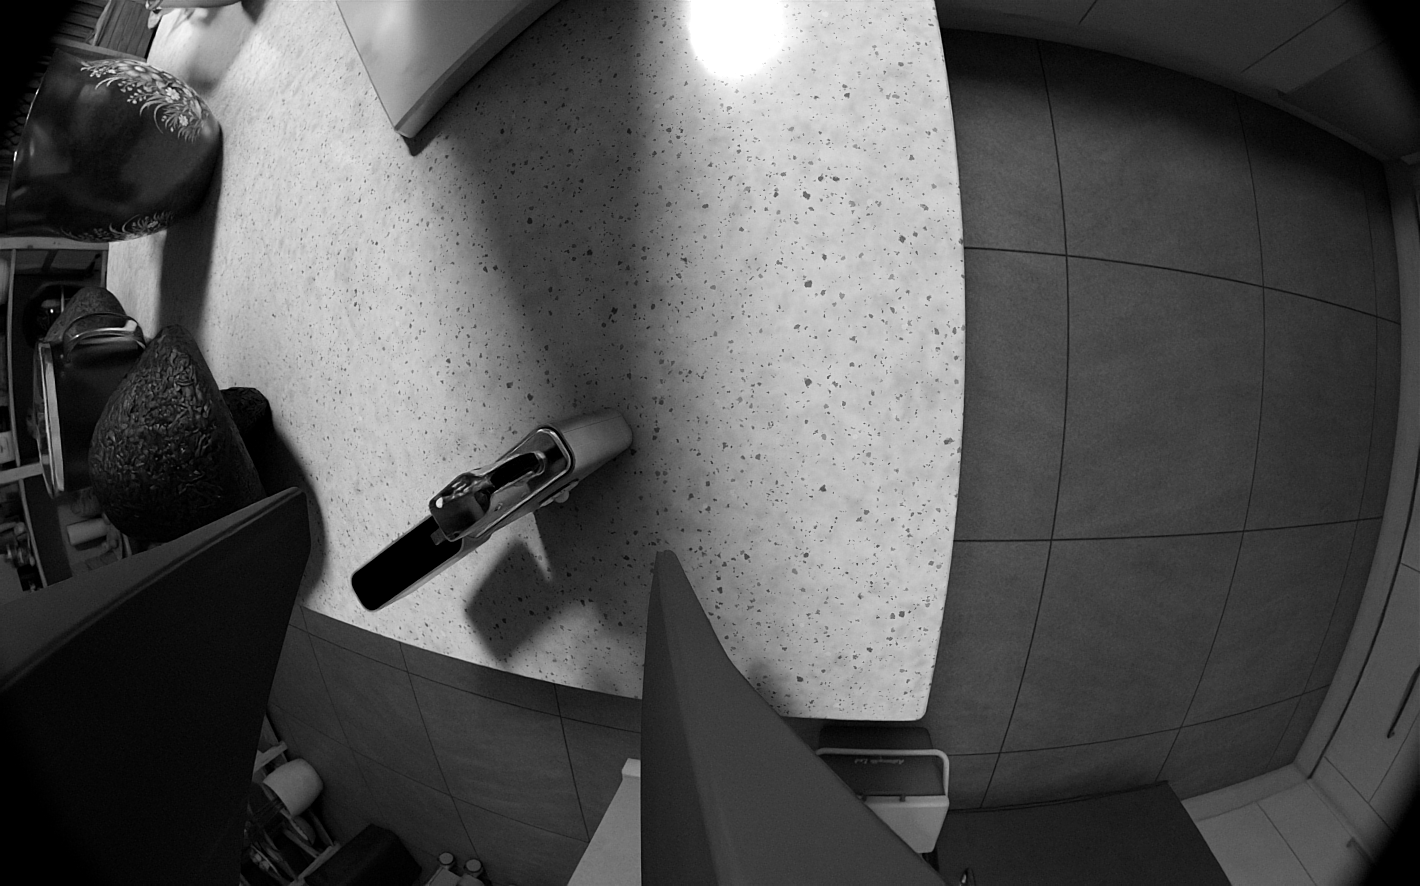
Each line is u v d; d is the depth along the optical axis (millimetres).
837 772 934
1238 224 724
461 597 161
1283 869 471
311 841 1751
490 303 141
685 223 127
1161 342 825
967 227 883
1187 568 873
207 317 179
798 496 132
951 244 114
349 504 167
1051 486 925
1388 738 412
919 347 120
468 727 1362
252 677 52
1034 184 836
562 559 149
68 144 70
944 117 109
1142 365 843
